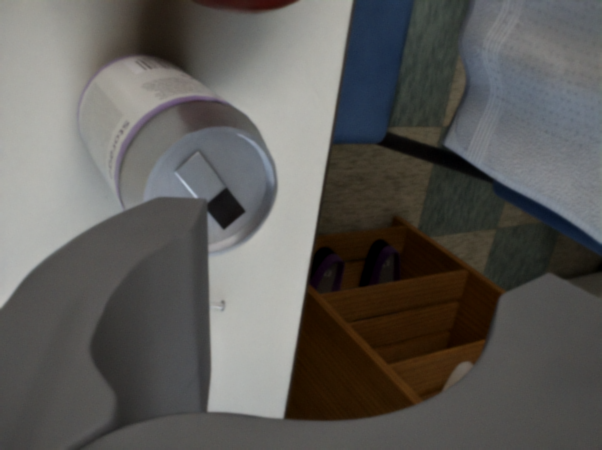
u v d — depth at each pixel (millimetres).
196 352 144
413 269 1473
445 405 82
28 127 310
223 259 407
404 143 760
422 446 76
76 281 102
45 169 324
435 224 1607
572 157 556
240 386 469
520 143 607
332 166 1361
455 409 82
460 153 675
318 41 368
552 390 87
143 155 229
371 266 1432
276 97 372
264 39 351
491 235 1744
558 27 549
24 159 316
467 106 674
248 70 355
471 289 1307
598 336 106
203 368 158
